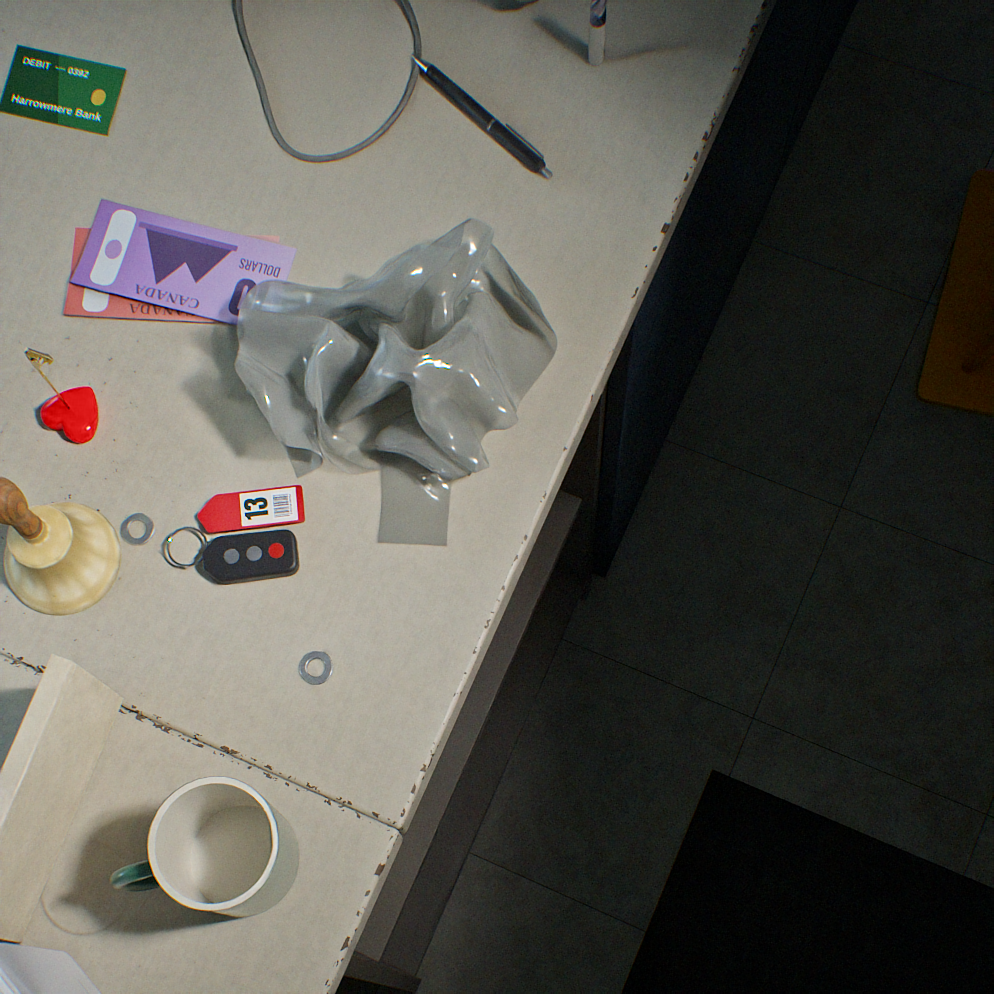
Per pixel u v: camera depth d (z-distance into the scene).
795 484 2.069
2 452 1.128
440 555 1.089
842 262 2.132
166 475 1.116
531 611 1.643
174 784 1.066
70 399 1.118
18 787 0.964
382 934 1.580
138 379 1.133
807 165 2.166
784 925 1.934
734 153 1.444
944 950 1.915
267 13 1.190
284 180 1.160
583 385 1.109
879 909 1.931
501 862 1.986
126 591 1.099
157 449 1.121
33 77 1.190
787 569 2.044
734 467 2.080
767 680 2.014
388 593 1.085
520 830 1.993
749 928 1.936
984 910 1.926
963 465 2.058
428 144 1.158
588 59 1.159
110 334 1.143
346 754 1.062
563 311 1.122
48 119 1.182
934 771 1.974
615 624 2.044
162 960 1.040
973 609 2.016
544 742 2.016
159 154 1.171
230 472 1.113
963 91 2.172
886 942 1.922
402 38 1.178
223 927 1.042
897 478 2.061
